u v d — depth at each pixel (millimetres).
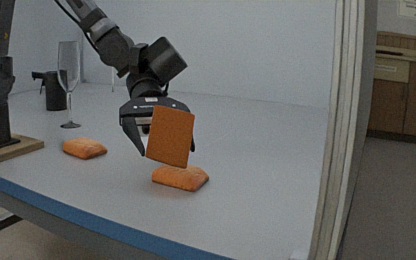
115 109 1149
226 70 1436
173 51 649
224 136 879
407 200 2210
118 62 643
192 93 1502
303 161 717
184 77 1526
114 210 491
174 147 529
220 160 710
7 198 596
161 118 530
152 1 1519
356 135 343
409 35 3732
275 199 543
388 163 2950
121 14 1604
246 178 623
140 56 654
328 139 319
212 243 421
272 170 664
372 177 2629
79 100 1291
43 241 1651
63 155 702
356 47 292
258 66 1374
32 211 564
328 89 1273
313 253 347
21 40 1422
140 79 644
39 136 825
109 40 633
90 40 656
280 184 601
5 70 701
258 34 1347
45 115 1043
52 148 742
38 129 886
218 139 852
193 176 565
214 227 458
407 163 2952
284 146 813
